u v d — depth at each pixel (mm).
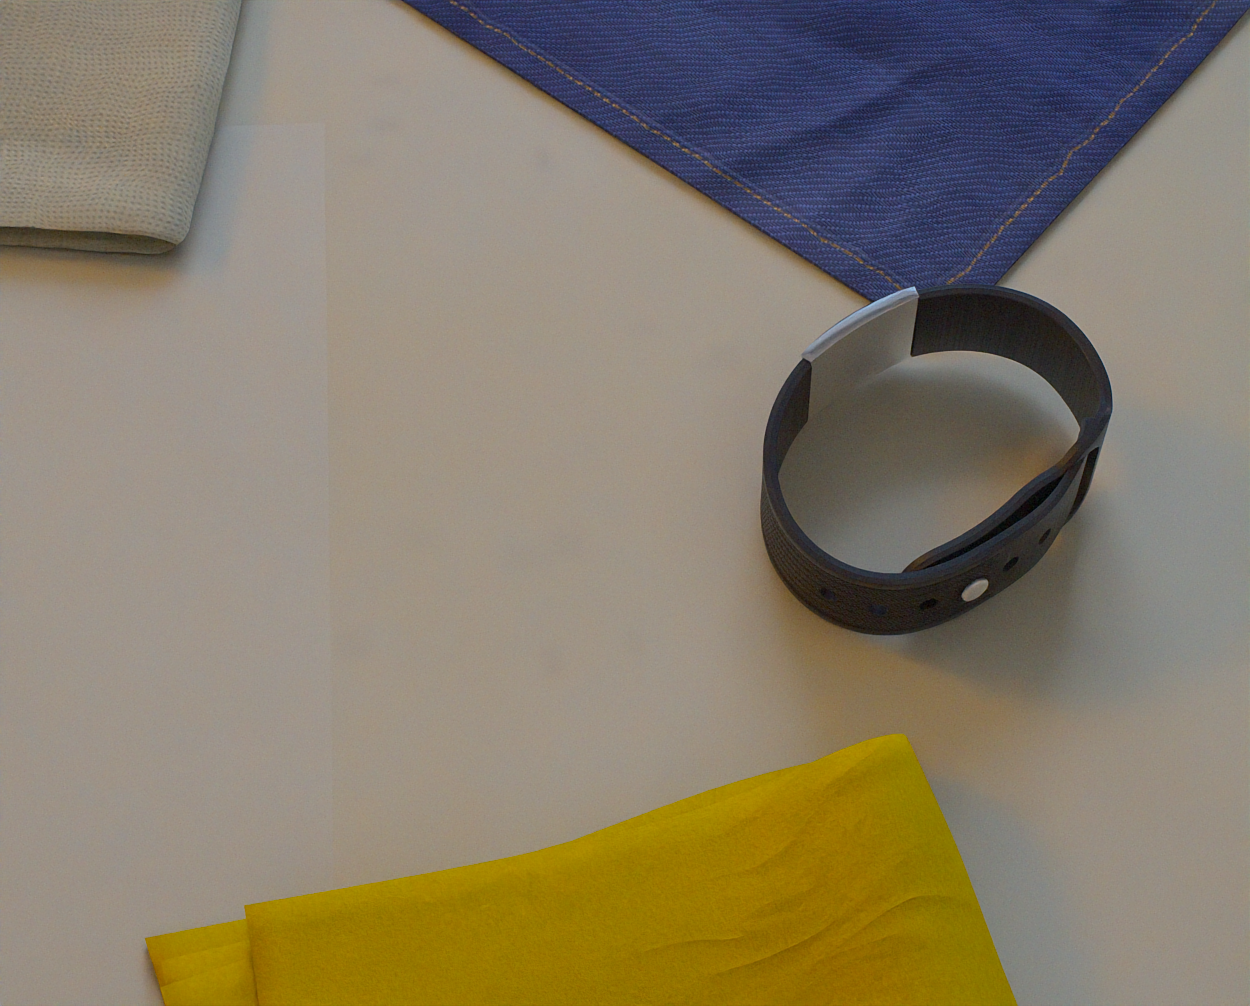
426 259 462
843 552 427
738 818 381
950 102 490
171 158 465
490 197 472
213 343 449
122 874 385
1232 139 490
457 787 397
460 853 390
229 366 446
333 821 392
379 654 411
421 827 392
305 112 484
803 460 438
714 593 421
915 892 367
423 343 451
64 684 405
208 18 488
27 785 394
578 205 472
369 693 406
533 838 392
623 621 417
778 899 372
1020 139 485
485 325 454
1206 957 385
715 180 475
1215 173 484
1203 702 412
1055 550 429
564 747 402
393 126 482
